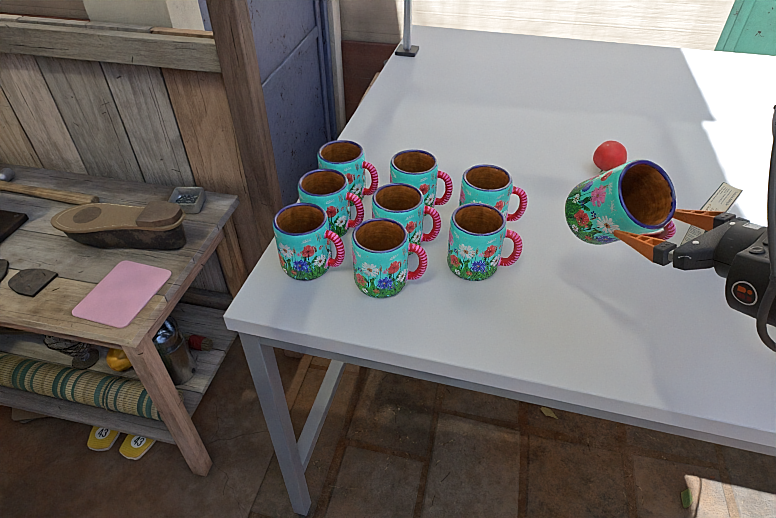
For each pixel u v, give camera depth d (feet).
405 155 3.143
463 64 4.852
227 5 3.134
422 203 2.758
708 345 2.462
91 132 4.307
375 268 2.529
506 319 2.586
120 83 3.917
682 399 2.251
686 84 4.515
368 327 2.554
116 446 4.814
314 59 6.963
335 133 8.041
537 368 2.373
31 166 4.743
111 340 3.226
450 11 6.789
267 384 3.022
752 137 3.856
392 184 2.876
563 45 5.176
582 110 4.179
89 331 3.223
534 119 4.075
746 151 3.715
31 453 4.769
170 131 4.114
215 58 3.497
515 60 4.913
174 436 4.162
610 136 3.879
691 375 2.340
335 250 2.968
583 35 6.624
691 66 4.790
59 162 4.627
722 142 3.807
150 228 3.563
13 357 4.528
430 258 2.915
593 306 2.646
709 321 2.569
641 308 2.634
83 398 4.298
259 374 2.969
